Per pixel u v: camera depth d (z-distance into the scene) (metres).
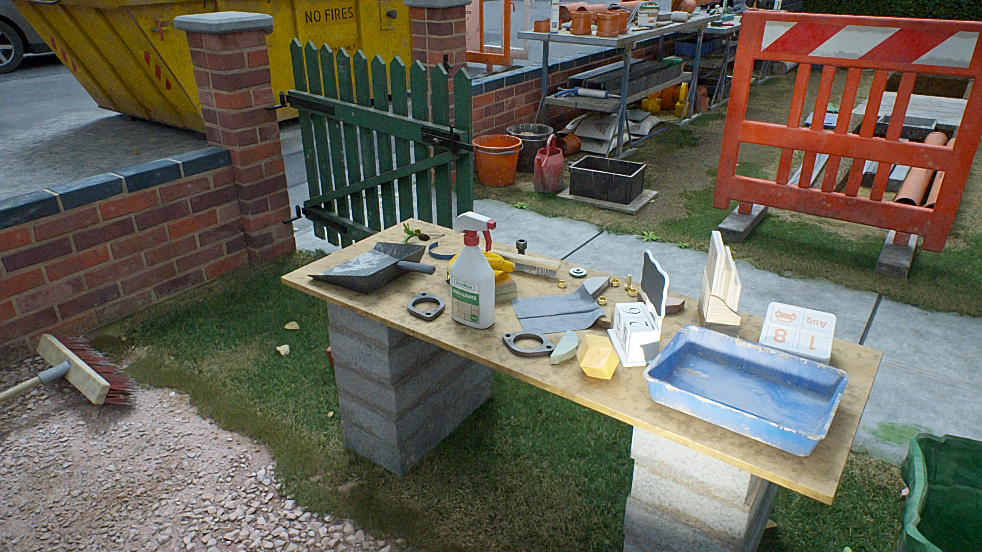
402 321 1.494
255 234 2.878
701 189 3.815
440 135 2.198
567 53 8.564
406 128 2.312
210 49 2.560
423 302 1.572
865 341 2.380
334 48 5.279
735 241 3.145
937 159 2.751
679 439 1.146
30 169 4.233
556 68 4.646
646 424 1.177
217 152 2.690
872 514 1.659
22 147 4.694
